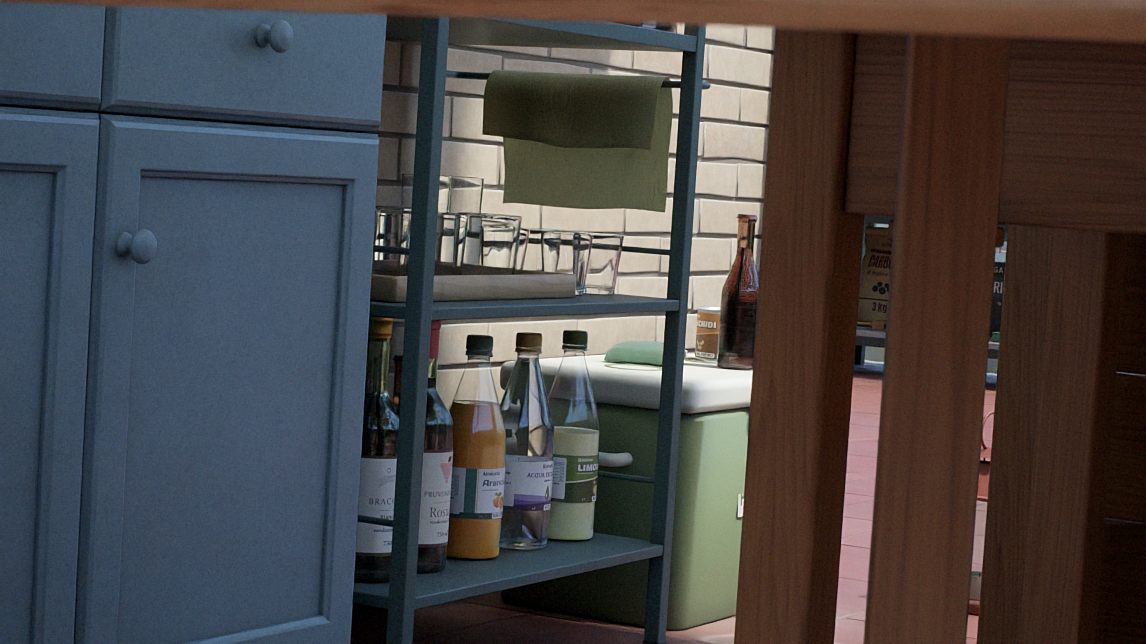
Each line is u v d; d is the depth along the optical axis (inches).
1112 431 73.42
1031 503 70.67
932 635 30.24
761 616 54.28
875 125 53.04
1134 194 50.17
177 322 92.55
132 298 89.63
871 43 53.03
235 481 96.46
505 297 115.32
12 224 84.47
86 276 87.38
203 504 94.86
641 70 155.40
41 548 86.83
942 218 29.94
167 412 92.51
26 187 84.90
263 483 98.03
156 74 89.67
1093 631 71.28
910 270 30.03
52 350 86.40
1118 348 73.26
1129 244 73.01
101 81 87.25
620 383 132.52
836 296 53.63
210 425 94.80
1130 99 50.16
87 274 87.42
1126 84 50.19
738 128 167.68
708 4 11.20
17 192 84.54
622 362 140.63
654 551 125.51
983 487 143.75
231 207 94.73
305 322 99.50
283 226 97.67
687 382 130.77
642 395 131.83
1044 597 70.51
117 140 88.16
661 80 127.97
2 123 83.07
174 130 90.83
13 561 85.98
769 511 54.12
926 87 29.88
